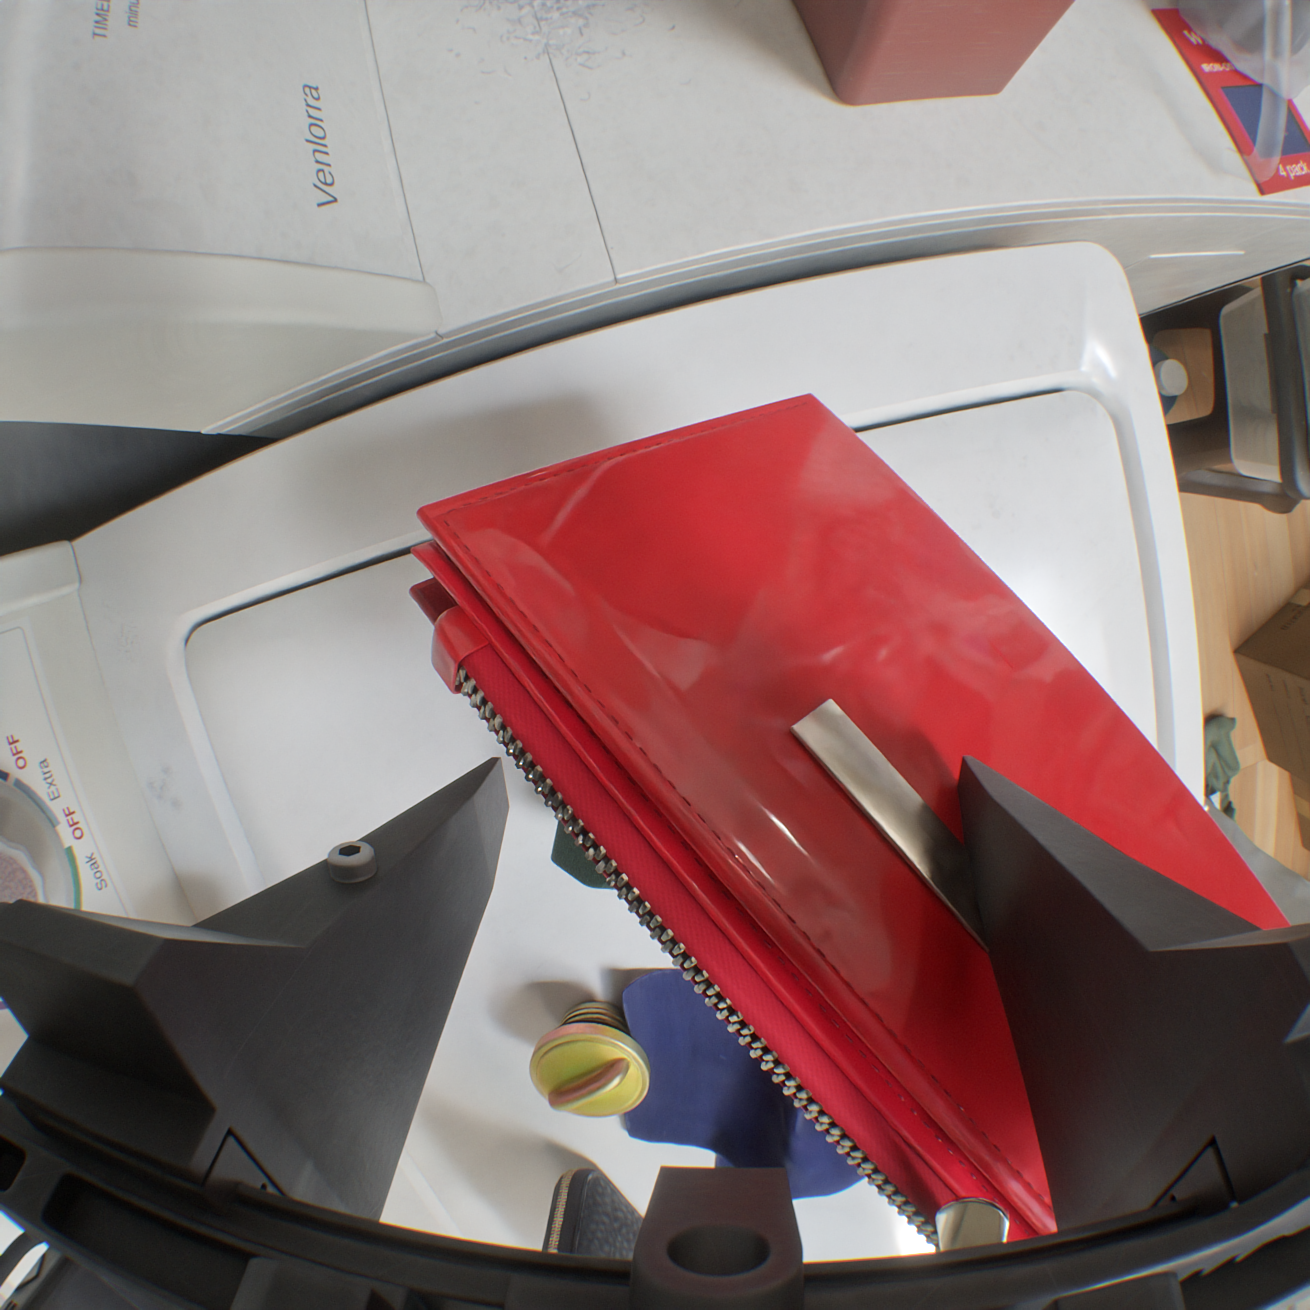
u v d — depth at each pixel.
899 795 0.116
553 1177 0.367
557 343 0.287
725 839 0.106
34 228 0.131
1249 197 0.240
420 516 0.126
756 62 0.249
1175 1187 0.051
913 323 0.274
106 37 0.137
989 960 0.104
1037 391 0.288
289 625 0.311
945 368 0.277
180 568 0.310
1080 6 0.227
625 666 0.117
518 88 0.256
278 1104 0.066
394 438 0.294
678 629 0.124
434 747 0.317
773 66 0.249
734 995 0.103
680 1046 0.340
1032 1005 0.089
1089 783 0.133
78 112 0.136
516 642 0.124
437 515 0.126
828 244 0.284
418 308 0.266
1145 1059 0.062
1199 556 1.149
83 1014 0.053
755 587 0.135
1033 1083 0.086
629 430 0.289
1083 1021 0.076
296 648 0.313
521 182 0.265
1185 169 0.242
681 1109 0.348
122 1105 0.054
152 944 0.053
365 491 0.299
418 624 0.307
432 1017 0.100
